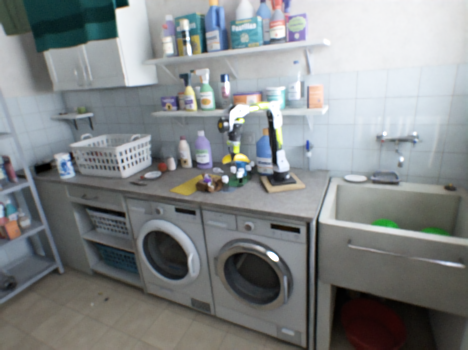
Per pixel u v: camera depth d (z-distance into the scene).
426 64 1.368
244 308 1.650
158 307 1.923
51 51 2.028
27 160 2.385
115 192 1.750
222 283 1.595
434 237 1.072
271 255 1.391
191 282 1.733
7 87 2.225
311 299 1.390
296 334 1.539
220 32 1.580
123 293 2.078
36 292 2.164
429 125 1.439
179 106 2.077
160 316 1.849
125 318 1.856
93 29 0.833
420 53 1.364
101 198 1.882
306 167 1.803
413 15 1.329
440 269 1.084
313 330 1.488
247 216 1.417
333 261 1.277
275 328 1.596
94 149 1.881
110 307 1.958
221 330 1.711
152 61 1.763
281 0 1.482
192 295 1.823
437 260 1.078
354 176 1.678
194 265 1.651
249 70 1.764
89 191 1.903
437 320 1.518
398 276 1.167
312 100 1.504
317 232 1.376
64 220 2.209
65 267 2.435
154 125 2.244
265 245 1.438
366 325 1.660
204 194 1.540
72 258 2.358
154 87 2.120
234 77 1.823
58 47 0.939
